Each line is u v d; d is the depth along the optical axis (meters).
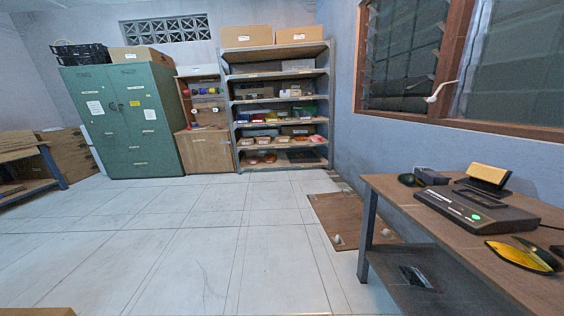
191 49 1.681
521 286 0.206
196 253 0.773
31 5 1.521
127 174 1.595
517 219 0.274
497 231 0.278
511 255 0.237
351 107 1.106
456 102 0.540
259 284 0.626
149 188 1.423
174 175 1.586
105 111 1.401
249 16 1.579
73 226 1.010
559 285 0.204
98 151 1.526
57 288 0.658
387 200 0.400
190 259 0.745
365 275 0.594
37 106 1.753
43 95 1.810
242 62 1.684
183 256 0.762
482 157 0.450
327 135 1.610
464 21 0.479
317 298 0.571
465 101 0.519
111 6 1.579
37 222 1.069
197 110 1.783
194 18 1.624
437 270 0.481
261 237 0.839
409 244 0.568
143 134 1.437
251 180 1.448
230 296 0.593
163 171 1.575
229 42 1.240
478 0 0.455
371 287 0.593
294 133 1.761
